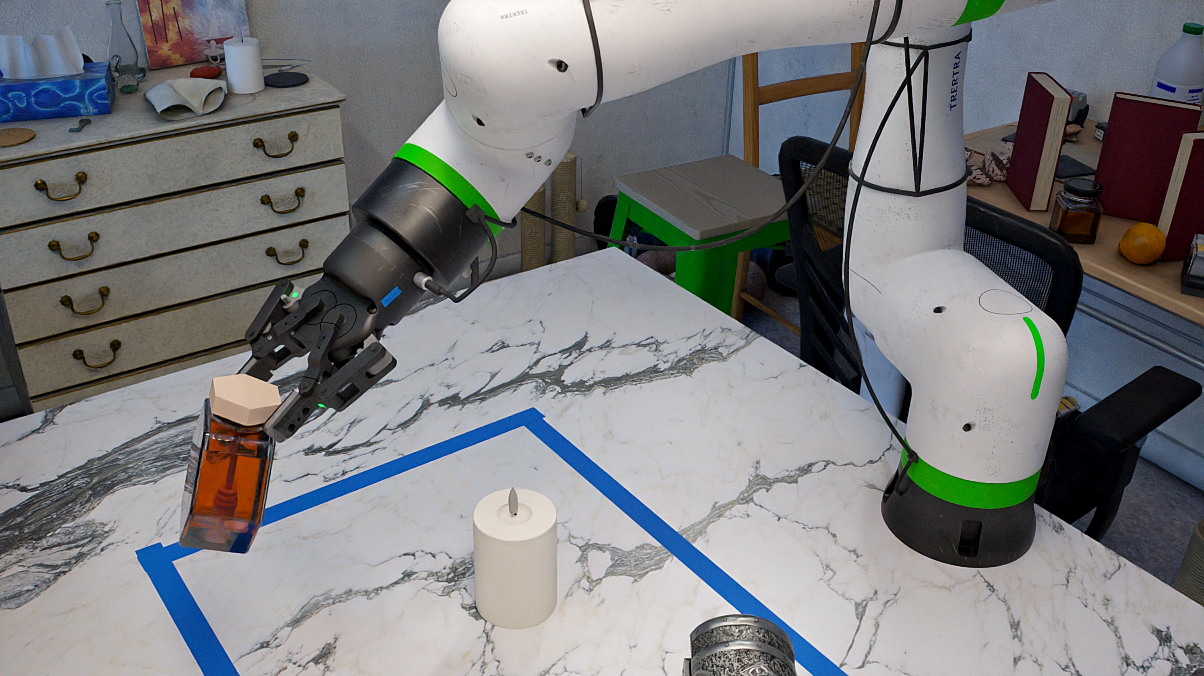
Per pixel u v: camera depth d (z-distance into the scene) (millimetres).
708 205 2309
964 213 1165
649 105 3502
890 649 1013
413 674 974
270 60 2621
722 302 2807
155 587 1057
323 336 865
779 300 3385
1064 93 2026
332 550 1111
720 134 3722
